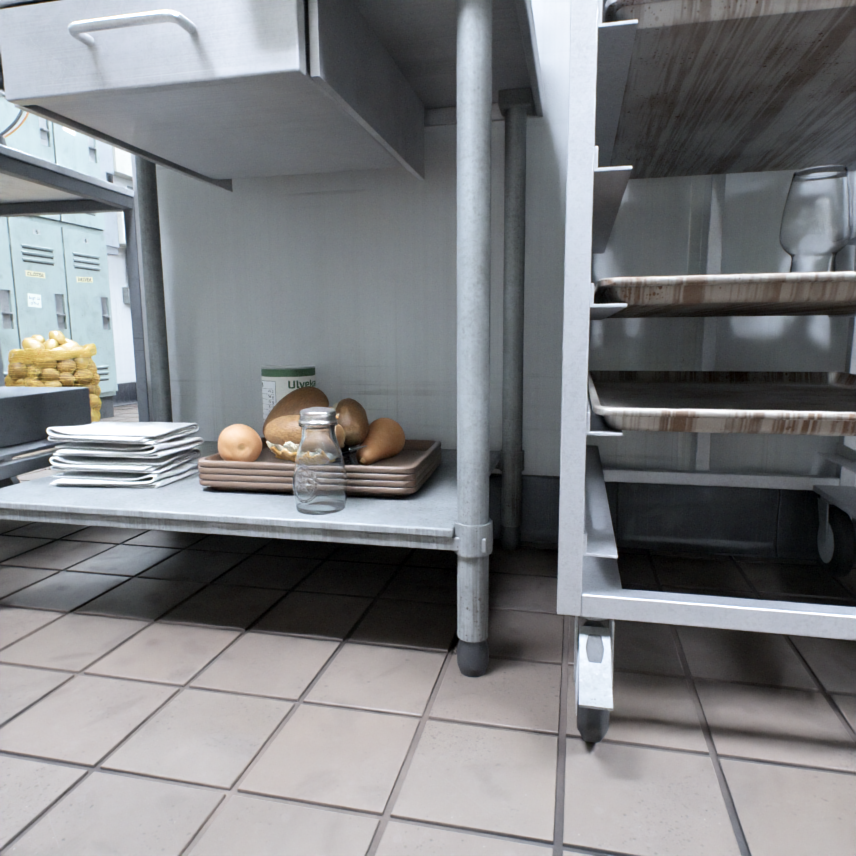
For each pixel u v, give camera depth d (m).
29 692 0.800
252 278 1.442
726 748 0.683
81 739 0.706
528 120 1.264
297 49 0.730
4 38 0.809
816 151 1.011
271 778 0.641
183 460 1.106
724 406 0.837
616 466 1.323
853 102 0.795
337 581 1.152
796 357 1.219
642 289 0.621
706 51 0.647
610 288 0.633
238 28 0.741
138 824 0.583
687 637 0.931
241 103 0.858
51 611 1.044
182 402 1.527
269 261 1.427
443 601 1.062
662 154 1.022
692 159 1.052
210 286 1.468
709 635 0.937
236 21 0.740
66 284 3.135
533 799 0.610
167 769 0.656
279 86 0.801
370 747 0.689
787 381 1.181
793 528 1.253
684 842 0.557
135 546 1.351
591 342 1.298
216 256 1.454
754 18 0.580
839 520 1.119
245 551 1.315
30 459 1.257
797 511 1.246
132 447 1.036
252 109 0.881
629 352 1.285
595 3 0.584
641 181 1.235
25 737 0.710
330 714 0.749
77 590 1.120
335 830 0.574
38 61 0.804
